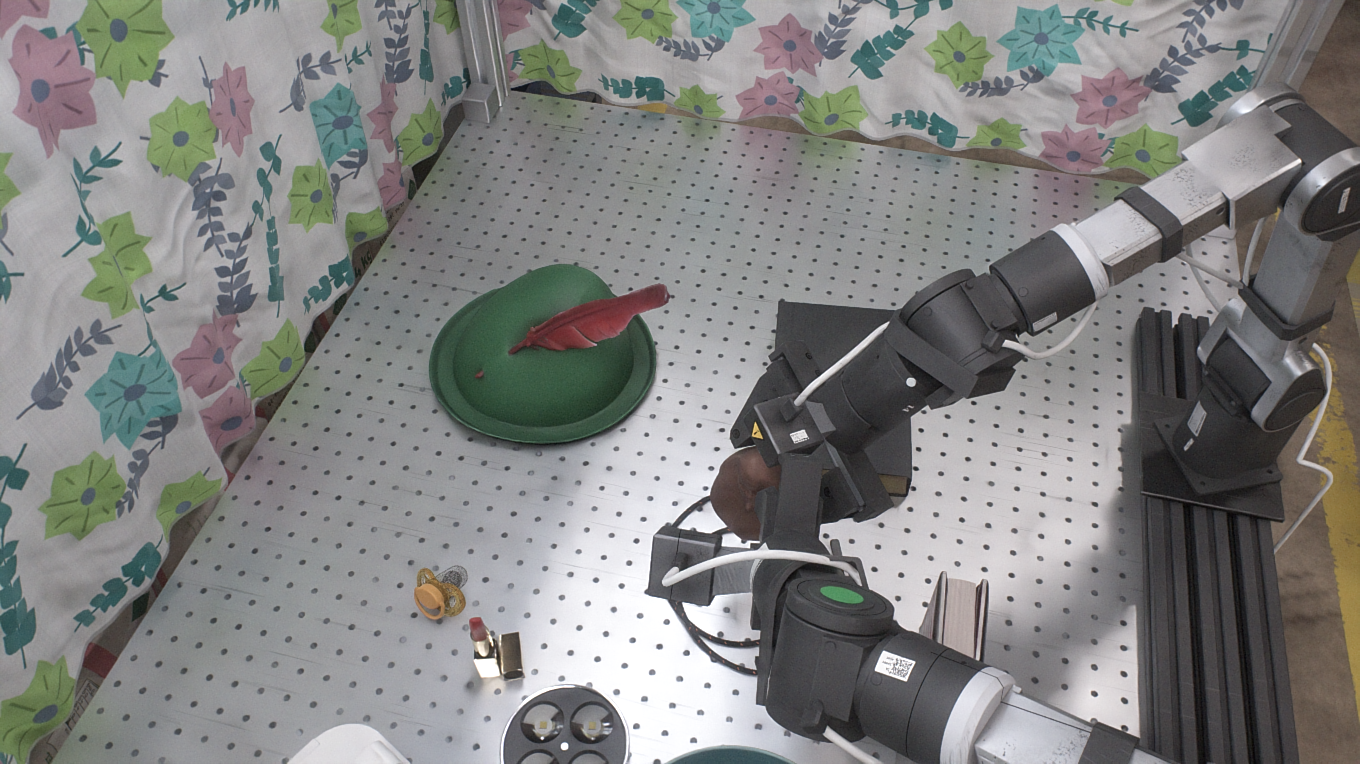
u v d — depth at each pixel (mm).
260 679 924
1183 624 919
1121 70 1244
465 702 909
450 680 922
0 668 821
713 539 674
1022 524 1022
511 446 1086
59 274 814
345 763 735
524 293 1062
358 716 902
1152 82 1267
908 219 1311
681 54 1389
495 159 1389
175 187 924
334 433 1098
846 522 1024
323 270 1187
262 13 987
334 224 1173
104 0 805
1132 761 458
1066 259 691
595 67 1448
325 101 1141
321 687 919
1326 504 1883
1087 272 690
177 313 959
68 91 788
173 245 925
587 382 1079
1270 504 992
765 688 582
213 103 933
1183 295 1220
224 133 956
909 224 1301
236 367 1070
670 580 622
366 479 1060
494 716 901
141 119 867
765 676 583
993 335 685
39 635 865
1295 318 833
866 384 753
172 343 974
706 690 915
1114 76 1251
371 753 712
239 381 1071
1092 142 1324
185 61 886
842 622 534
